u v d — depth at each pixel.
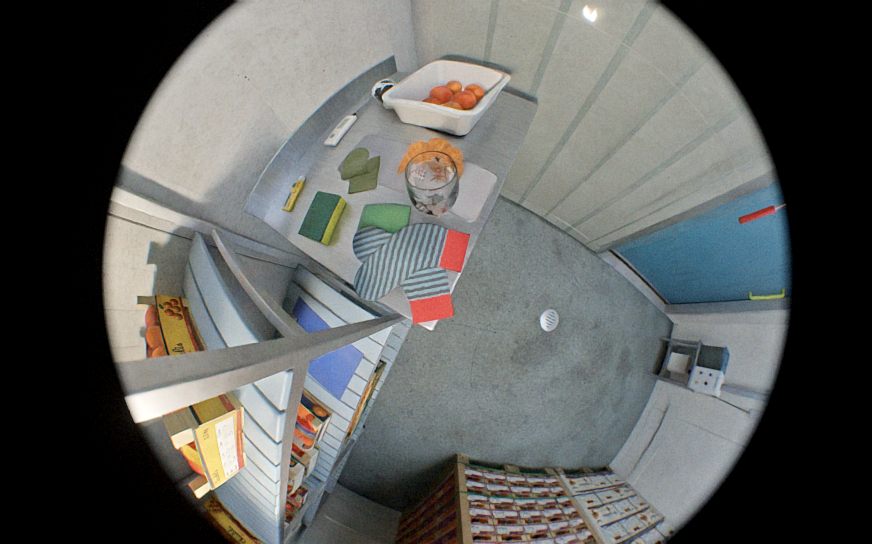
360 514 0.658
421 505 0.740
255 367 0.085
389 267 0.314
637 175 0.483
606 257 1.208
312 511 0.348
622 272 1.191
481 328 1.143
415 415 1.055
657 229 0.605
